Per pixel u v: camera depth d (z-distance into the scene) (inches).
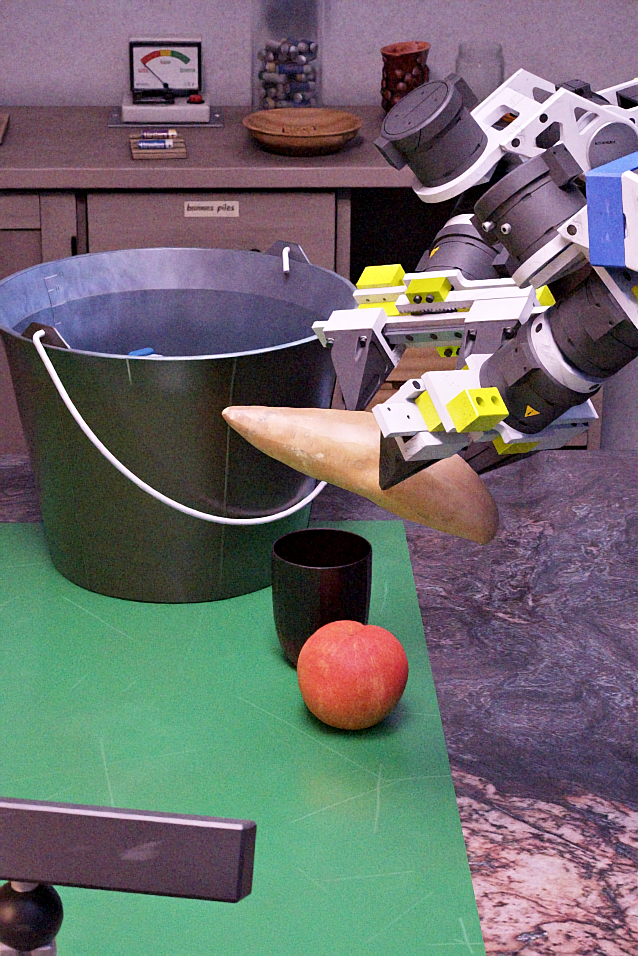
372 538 78.16
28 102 131.74
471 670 68.62
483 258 59.64
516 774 62.53
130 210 118.54
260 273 78.56
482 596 73.76
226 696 66.73
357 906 56.03
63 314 77.56
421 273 59.41
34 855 31.04
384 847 58.71
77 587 74.01
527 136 59.76
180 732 64.57
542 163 51.44
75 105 131.97
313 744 63.98
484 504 56.29
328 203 118.99
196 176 117.15
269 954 54.00
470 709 66.19
